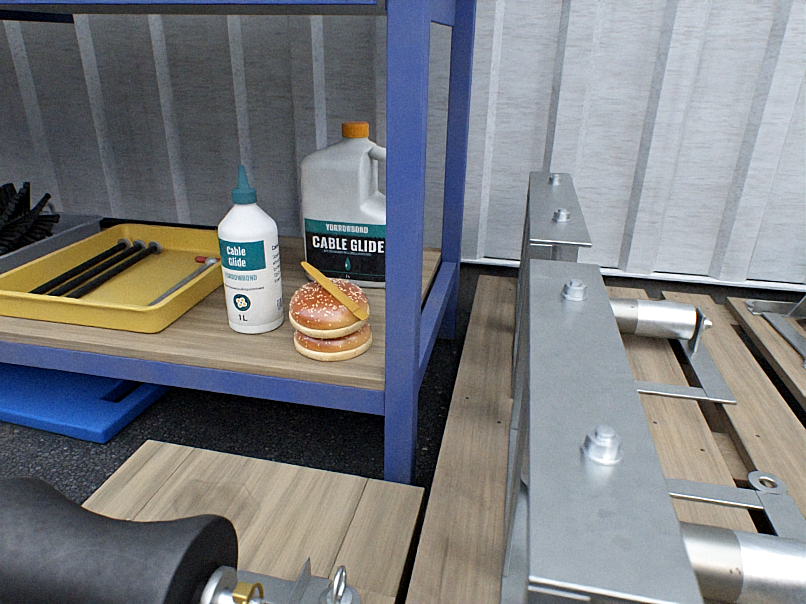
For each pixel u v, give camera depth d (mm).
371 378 762
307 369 780
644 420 387
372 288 1043
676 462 726
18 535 403
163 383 843
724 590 495
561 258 825
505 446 751
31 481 450
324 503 693
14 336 868
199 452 777
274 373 791
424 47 579
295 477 734
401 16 570
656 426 795
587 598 268
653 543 290
